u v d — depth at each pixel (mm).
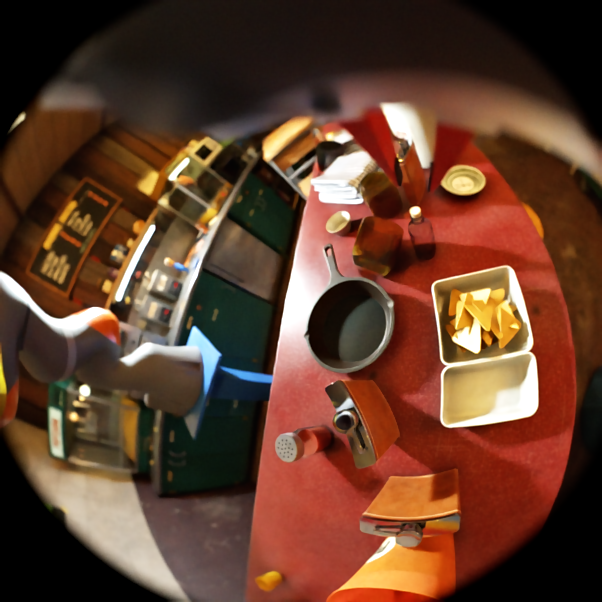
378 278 333
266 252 1892
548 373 101
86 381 276
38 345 107
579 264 363
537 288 145
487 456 113
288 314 442
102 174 990
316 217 531
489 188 231
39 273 554
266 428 345
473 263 228
